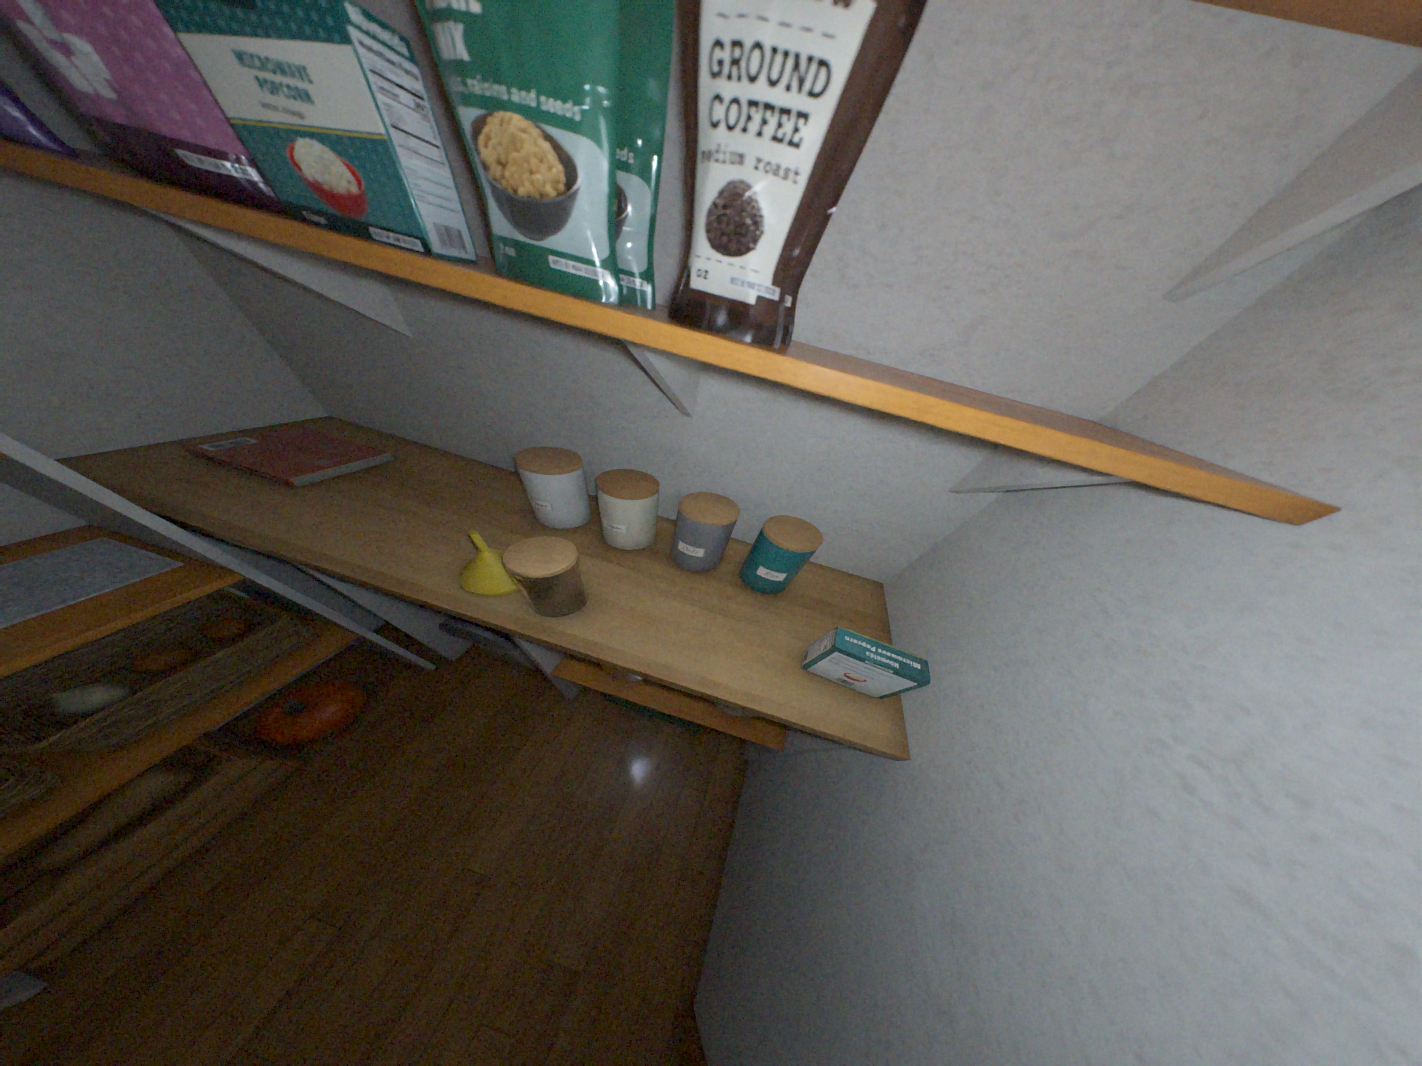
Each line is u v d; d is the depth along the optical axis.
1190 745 0.222
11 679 0.589
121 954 0.620
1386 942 0.145
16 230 0.449
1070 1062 0.210
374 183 0.231
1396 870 0.149
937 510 0.571
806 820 0.620
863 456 0.529
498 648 0.898
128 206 0.507
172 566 0.558
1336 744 0.175
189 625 0.716
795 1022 0.431
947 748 0.400
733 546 0.747
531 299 0.237
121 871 0.623
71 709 0.575
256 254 0.398
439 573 0.520
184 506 0.519
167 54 0.221
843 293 0.380
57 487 0.425
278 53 0.193
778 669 0.512
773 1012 0.477
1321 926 0.159
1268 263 0.288
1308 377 0.248
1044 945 0.245
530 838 0.857
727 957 0.667
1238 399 0.283
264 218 0.243
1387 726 0.165
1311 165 0.247
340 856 0.767
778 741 0.814
